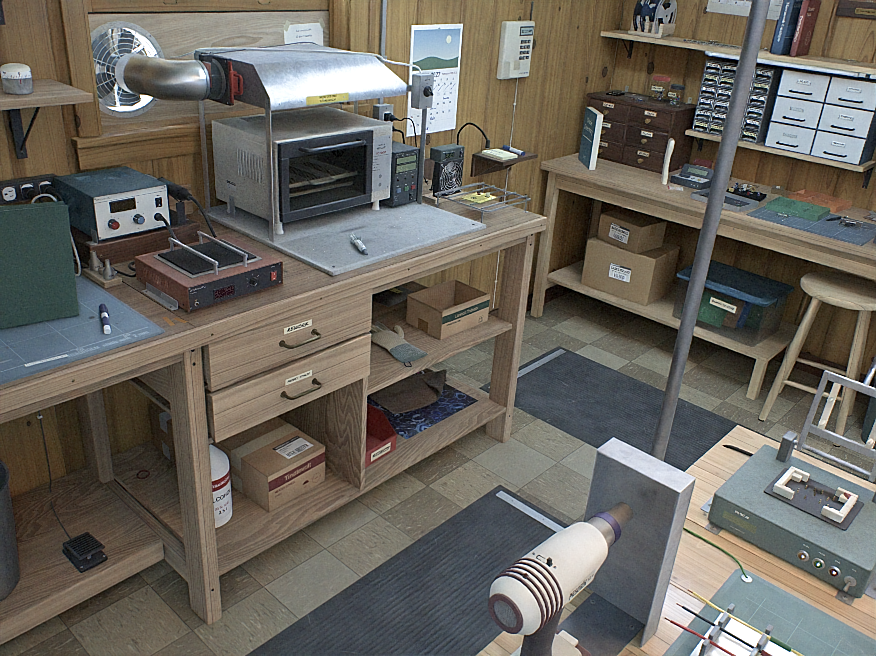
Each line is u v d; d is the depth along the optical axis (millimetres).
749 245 3674
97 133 2095
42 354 1555
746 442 1436
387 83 2285
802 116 3202
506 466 2834
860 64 3052
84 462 2435
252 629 2100
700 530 1205
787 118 3216
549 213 3759
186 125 2269
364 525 2501
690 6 3548
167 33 2239
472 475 2773
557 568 800
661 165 3591
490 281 3742
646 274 3642
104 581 2052
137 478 2390
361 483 2397
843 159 3143
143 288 1875
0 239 1560
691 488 909
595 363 3588
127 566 2091
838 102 3097
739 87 1018
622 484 983
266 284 1897
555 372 3484
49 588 1976
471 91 3172
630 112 3627
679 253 3932
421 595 2242
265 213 2213
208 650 2030
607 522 886
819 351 3590
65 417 2336
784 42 3156
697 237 3841
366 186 2366
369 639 2089
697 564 1136
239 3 2363
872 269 2855
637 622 1027
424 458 2847
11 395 1440
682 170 3507
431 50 2919
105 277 1865
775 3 3299
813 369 3618
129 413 2495
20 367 1505
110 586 2073
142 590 2198
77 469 2425
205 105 2406
